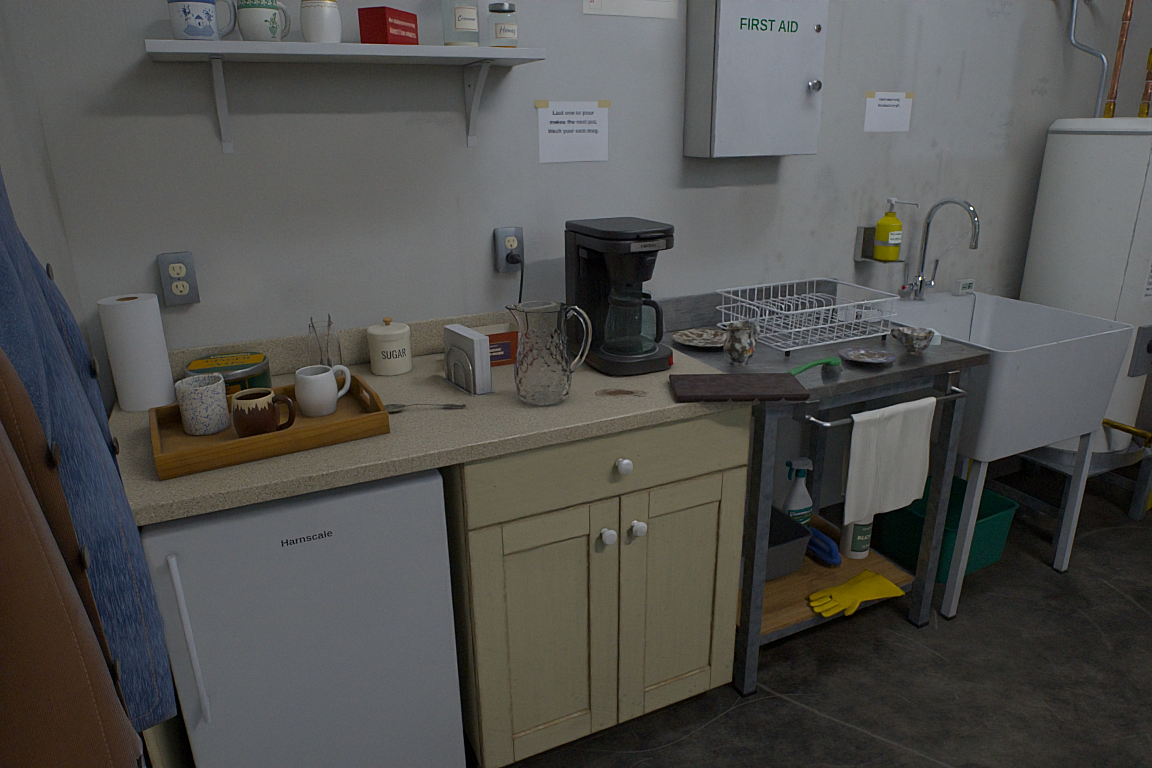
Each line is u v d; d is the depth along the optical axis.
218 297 1.707
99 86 1.495
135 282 1.626
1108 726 1.878
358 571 1.410
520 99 1.872
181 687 1.327
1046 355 2.068
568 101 1.926
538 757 1.819
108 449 0.655
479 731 1.639
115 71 1.500
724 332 2.143
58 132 1.488
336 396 1.513
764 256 2.341
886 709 1.957
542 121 1.911
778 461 2.630
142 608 0.669
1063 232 2.526
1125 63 2.818
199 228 1.649
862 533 2.322
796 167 2.295
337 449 1.364
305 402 1.478
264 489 1.240
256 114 1.632
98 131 1.517
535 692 1.659
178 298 1.639
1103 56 2.516
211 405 1.401
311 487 1.273
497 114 1.858
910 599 2.412
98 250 1.578
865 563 2.333
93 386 0.695
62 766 0.452
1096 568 2.555
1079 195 2.460
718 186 2.194
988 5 2.438
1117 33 2.750
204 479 1.252
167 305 1.634
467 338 1.605
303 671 1.421
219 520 1.274
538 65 1.866
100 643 0.557
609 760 1.814
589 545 1.594
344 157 1.736
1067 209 2.502
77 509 0.621
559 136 1.942
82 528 0.625
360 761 1.537
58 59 1.454
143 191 1.583
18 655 0.429
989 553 2.559
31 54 1.433
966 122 2.547
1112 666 2.089
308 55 1.487
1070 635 2.222
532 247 2.001
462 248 1.920
